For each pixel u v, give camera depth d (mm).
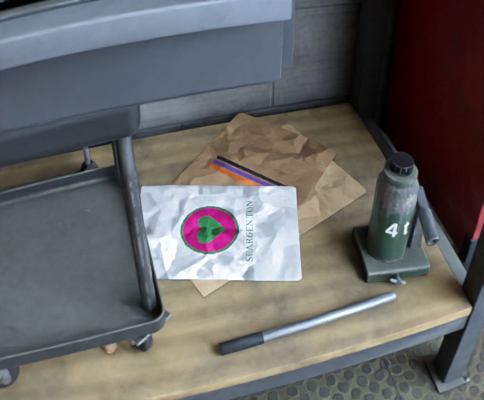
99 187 1042
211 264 1041
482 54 1000
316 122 1342
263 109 1382
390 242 990
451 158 1175
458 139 1136
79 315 846
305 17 1265
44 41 435
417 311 975
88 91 511
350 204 1156
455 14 1063
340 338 938
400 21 1293
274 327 953
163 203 1145
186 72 530
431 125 1237
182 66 525
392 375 1151
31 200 1016
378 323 958
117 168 999
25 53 435
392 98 1404
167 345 924
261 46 536
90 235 960
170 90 537
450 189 1198
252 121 1337
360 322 960
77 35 441
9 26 438
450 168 1185
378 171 1227
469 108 1077
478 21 992
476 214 1109
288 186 1186
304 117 1354
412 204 947
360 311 968
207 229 1099
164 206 1139
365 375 1152
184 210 1132
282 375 923
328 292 1004
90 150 1262
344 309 959
